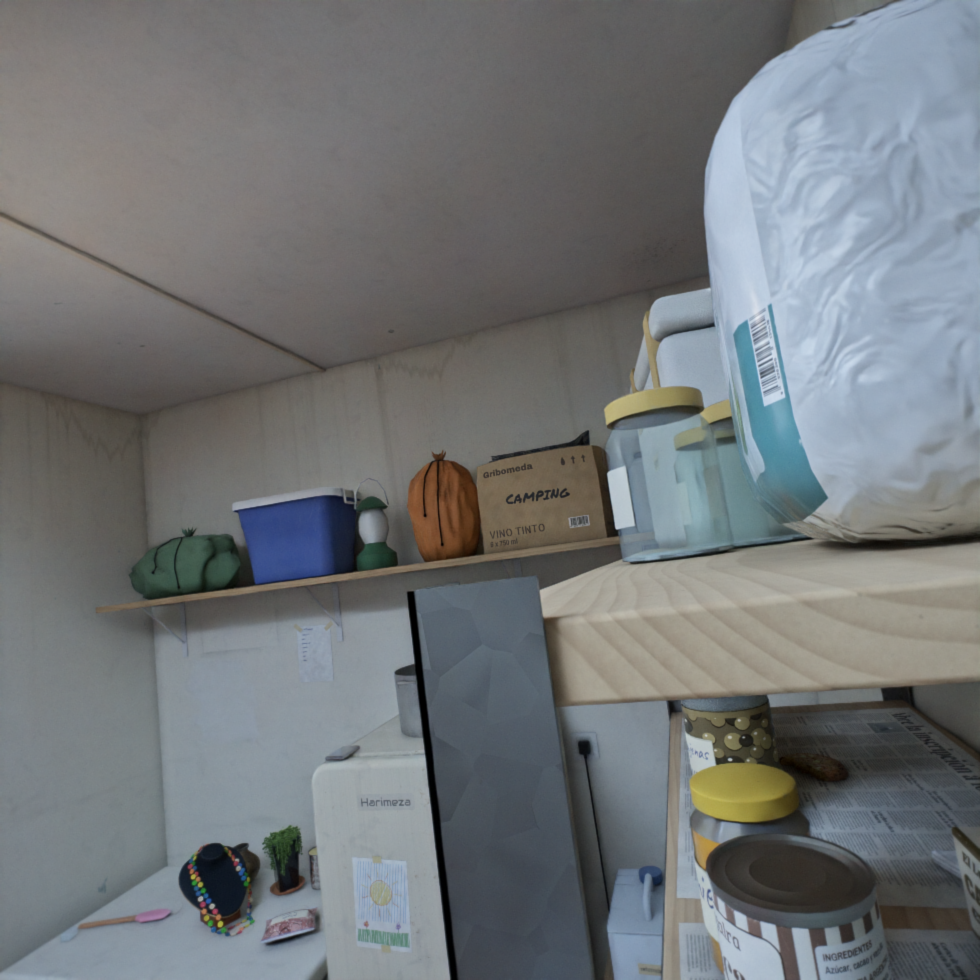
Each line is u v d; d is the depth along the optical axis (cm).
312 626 232.5
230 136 112.4
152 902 206.0
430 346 227.5
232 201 131.0
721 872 34.6
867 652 11.8
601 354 208.2
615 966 145.3
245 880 193.0
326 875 153.9
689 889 54.5
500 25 96.6
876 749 81.0
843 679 11.9
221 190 127.0
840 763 75.6
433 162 126.9
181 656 249.4
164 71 96.9
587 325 210.5
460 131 118.9
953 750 77.4
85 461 237.1
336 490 207.4
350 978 149.8
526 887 13.1
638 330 205.2
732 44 106.4
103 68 94.9
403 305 192.5
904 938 44.7
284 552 207.8
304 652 232.6
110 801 224.7
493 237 159.3
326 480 236.0
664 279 198.7
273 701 235.0
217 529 249.2
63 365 204.1
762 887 32.6
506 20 95.8
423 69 103.1
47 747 206.4
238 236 144.0
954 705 82.9
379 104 109.5
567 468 176.9
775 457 22.3
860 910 29.9
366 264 164.5
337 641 228.5
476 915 13.3
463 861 13.5
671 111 121.1
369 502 203.1
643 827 192.1
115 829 224.8
